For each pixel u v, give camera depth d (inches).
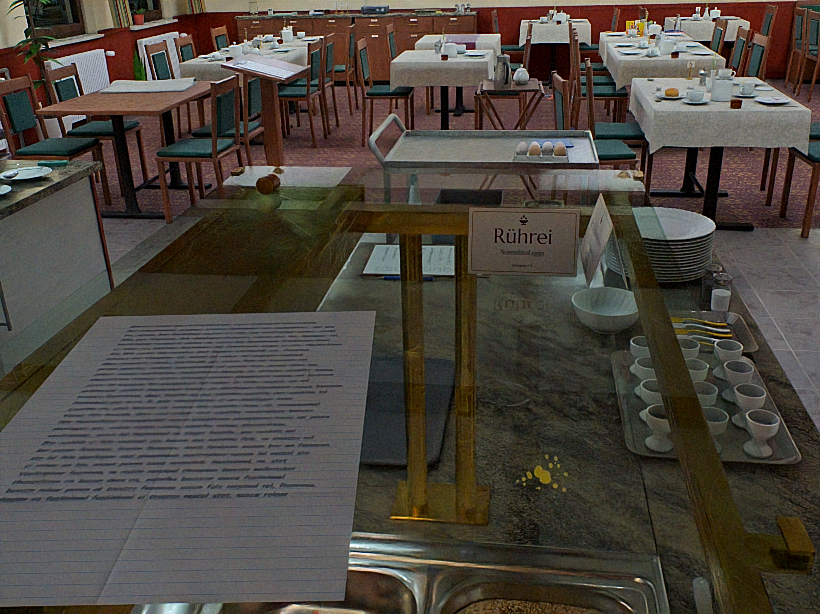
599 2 394.40
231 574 13.97
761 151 261.60
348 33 326.01
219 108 195.98
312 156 272.12
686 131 175.40
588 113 209.79
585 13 397.28
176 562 14.29
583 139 133.78
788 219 197.34
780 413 54.24
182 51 303.07
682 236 73.16
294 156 272.81
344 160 265.69
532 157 119.97
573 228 25.92
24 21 285.02
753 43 263.36
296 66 196.84
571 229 25.94
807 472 48.17
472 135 138.48
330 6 413.55
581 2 395.57
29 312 105.67
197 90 218.50
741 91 184.36
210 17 424.63
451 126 312.14
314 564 14.15
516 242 26.25
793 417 53.74
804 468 48.54
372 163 260.91
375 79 406.16
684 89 198.61
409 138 138.12
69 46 312.86
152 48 281.35
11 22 278.02
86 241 118.63
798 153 186.71
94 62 322.24
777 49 391.23
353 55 341.07
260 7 418.85
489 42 311.36
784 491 46.57
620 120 278.79
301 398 19.44
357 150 278.60
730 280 67.96
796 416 53.85
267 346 22.07
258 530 15.02
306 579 13.81
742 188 223.13
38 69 293.88
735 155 257.68
